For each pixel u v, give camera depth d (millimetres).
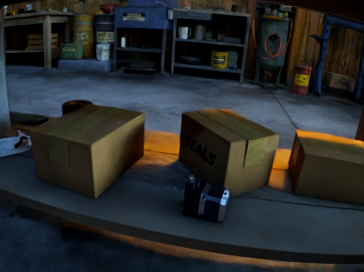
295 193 473
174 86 2802
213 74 3876
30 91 2280
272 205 442
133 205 418
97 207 404
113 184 470
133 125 507
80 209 394
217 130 453
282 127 1790
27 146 564
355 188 432
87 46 3637
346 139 525
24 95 2136
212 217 388
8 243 630
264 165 468
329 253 329
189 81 3153
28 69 3563
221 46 3701
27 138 614
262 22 3098
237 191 459
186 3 3563
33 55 4309
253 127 483
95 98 2141
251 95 2698
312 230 379
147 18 3139
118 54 4030
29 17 3321
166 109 1972
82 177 415
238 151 421
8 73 3242
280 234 372
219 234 369
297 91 3035
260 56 3168
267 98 2638
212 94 2576
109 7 3397
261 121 1879
